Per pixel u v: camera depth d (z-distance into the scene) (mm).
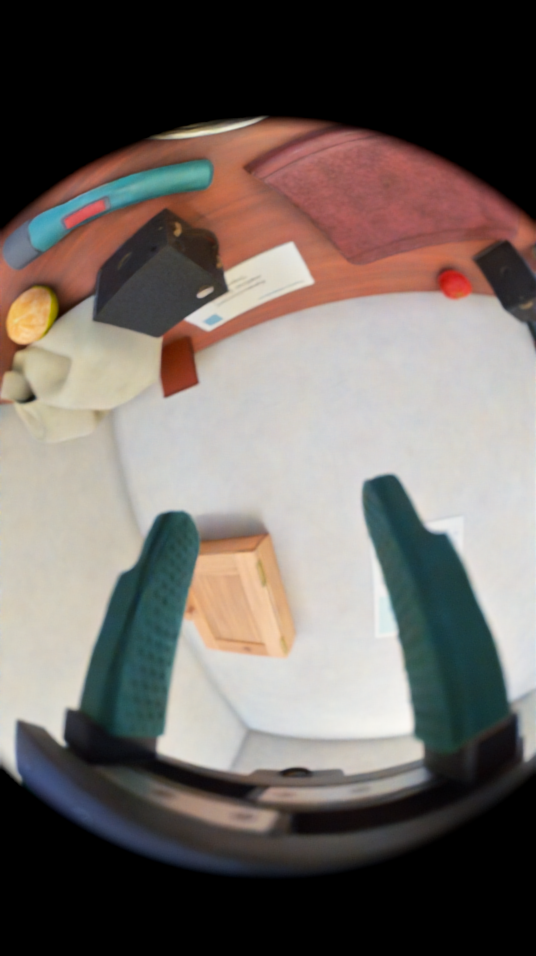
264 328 390
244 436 458
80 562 415
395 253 155
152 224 87
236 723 752
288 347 389
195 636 671
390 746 523
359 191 61
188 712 553
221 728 654
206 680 701
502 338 234
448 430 338
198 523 543
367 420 383
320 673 558
